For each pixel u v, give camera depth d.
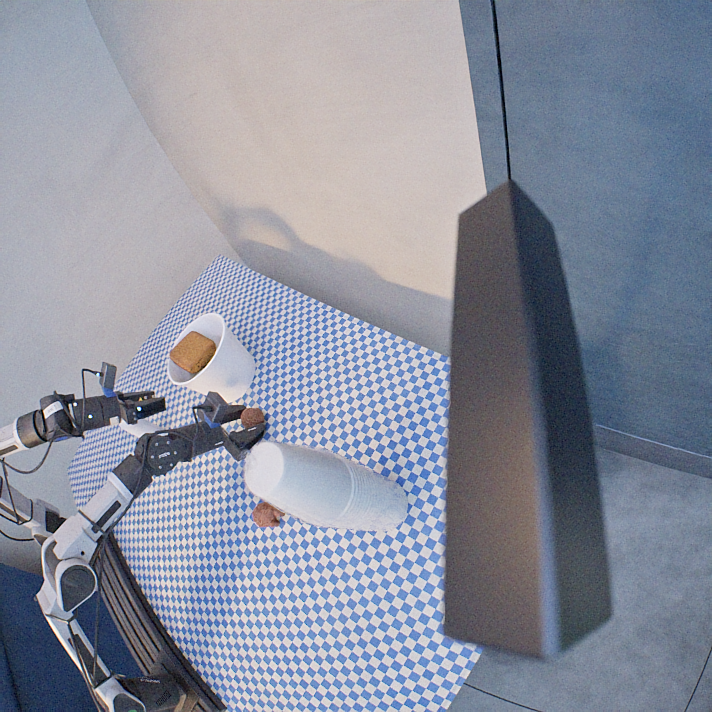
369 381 0.635
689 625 0.793
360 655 0.337
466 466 0.065
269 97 0.514
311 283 1.174
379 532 0.462
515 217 0.095
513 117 0.399
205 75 0.509
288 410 0.611
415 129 0.472
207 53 0.455
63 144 0.495
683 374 0.669
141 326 0.959
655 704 0.618
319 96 0.478
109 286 0.803
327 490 0.295
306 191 0.719
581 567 0.050
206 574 0.402
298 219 0.839
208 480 0.523
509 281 0.083
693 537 0.999
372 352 0.675
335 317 0.745
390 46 0.370
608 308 0.615
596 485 0.067
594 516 0.061
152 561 0.400
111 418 0.361
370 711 0.275
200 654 0.295
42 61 0.301
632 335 0.645
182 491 0.506
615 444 1.178
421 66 0.382
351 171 0.604
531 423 0.060
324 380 0.646
